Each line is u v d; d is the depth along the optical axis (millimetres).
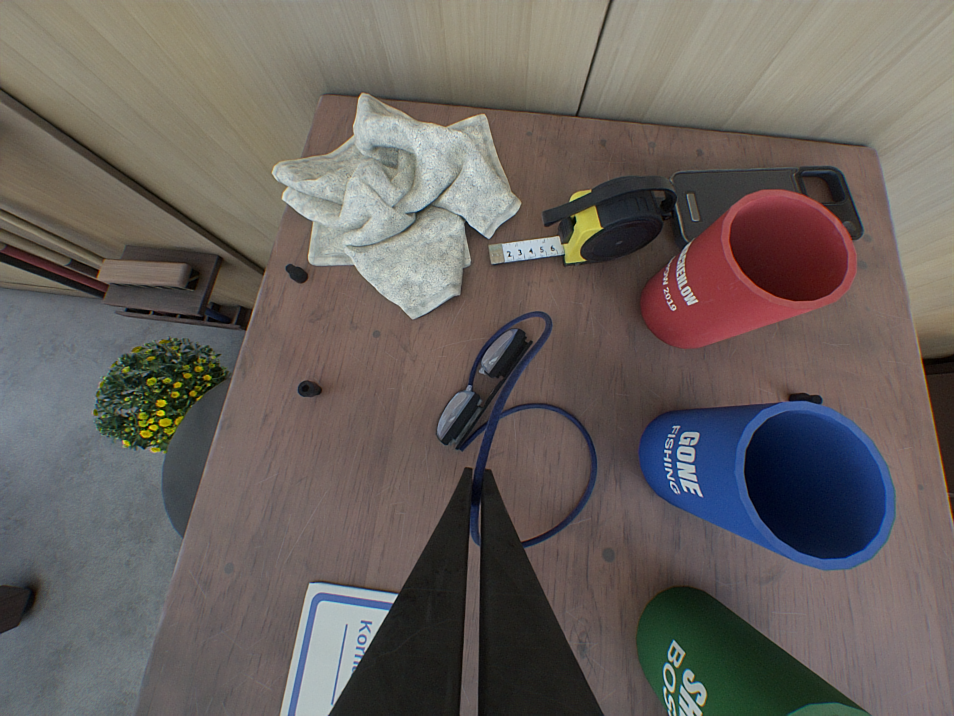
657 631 202
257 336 271
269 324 274
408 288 264
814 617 221
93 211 614
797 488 189
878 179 306
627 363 264
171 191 551
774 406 158
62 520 1195
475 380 262
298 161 287
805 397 246
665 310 242
